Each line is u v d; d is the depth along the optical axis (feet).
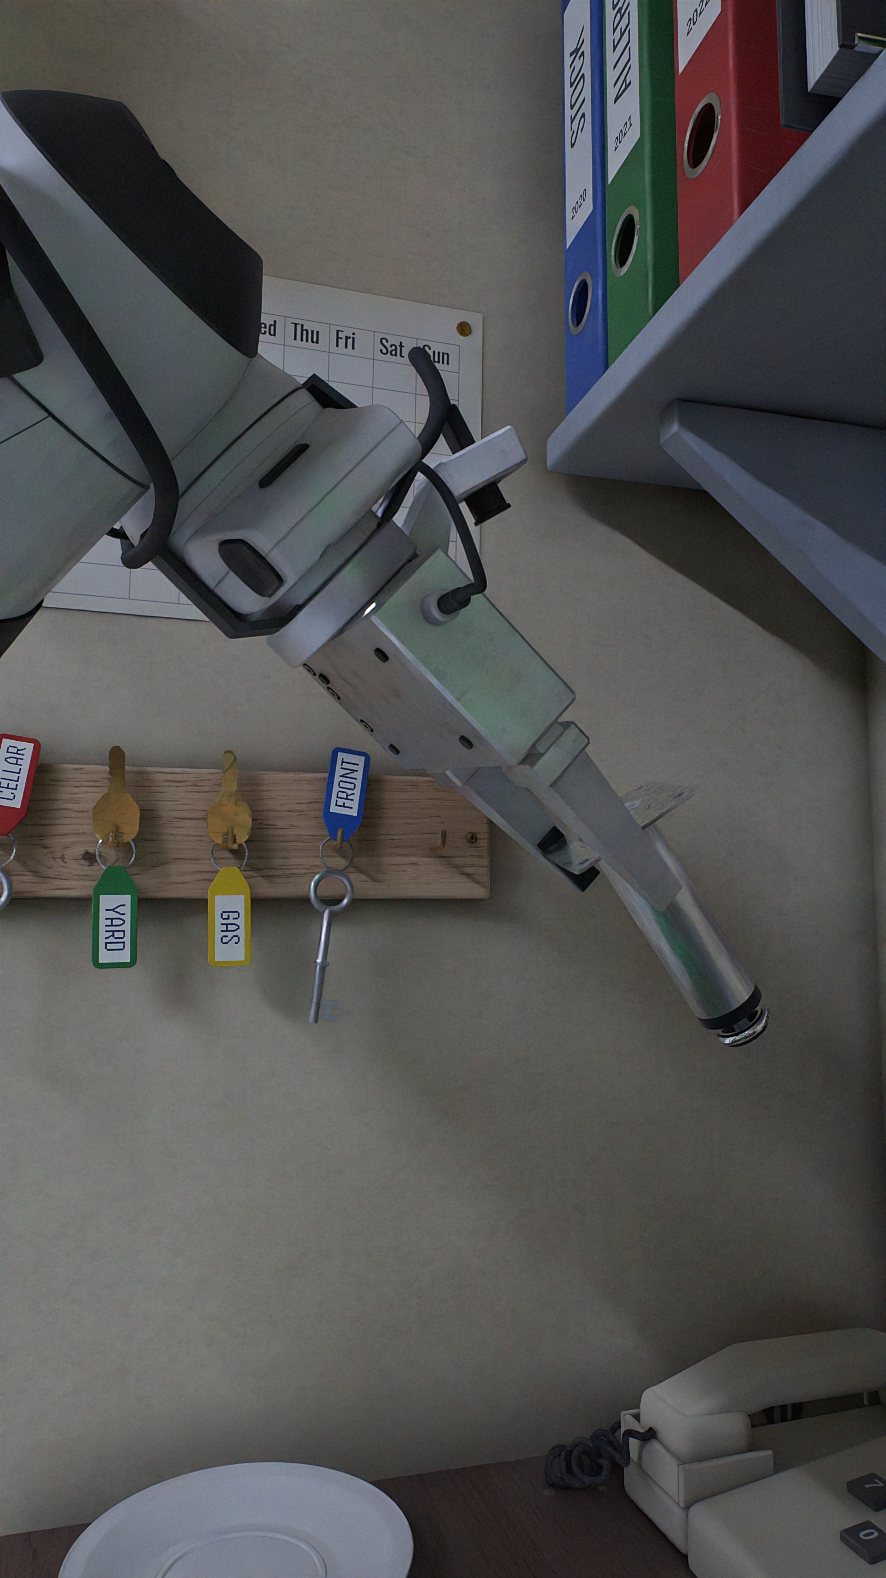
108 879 1.798
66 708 1.893
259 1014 1.933
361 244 2.131
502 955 2.070
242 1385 1.865
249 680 1.987
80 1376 1.796
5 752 1.786
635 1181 2.100
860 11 1.176
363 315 2.115
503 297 2.207
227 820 1.865
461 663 1.209
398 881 1.980
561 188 2.269
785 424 1.877
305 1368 1.897
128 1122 1.855
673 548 2.259
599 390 1.887
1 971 1.823
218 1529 1.639
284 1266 1.903
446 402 1.375
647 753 2.197
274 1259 1.900
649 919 1.502
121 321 0.900
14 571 1.001
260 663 1.995
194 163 2.053
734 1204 2.153
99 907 1.788
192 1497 1.683
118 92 2.025
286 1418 1.880
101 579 1.928
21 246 0.795
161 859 1.868
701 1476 1.615
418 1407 1.944
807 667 2.322
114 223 0.868
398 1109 1.986
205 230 0.934
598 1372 2.043
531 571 2.165
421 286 2.158
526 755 1.301
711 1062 2.170
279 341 2.062
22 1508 1.754
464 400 2.157
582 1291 2.049
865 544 1.899
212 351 0.965
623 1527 1.682
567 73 2.127
